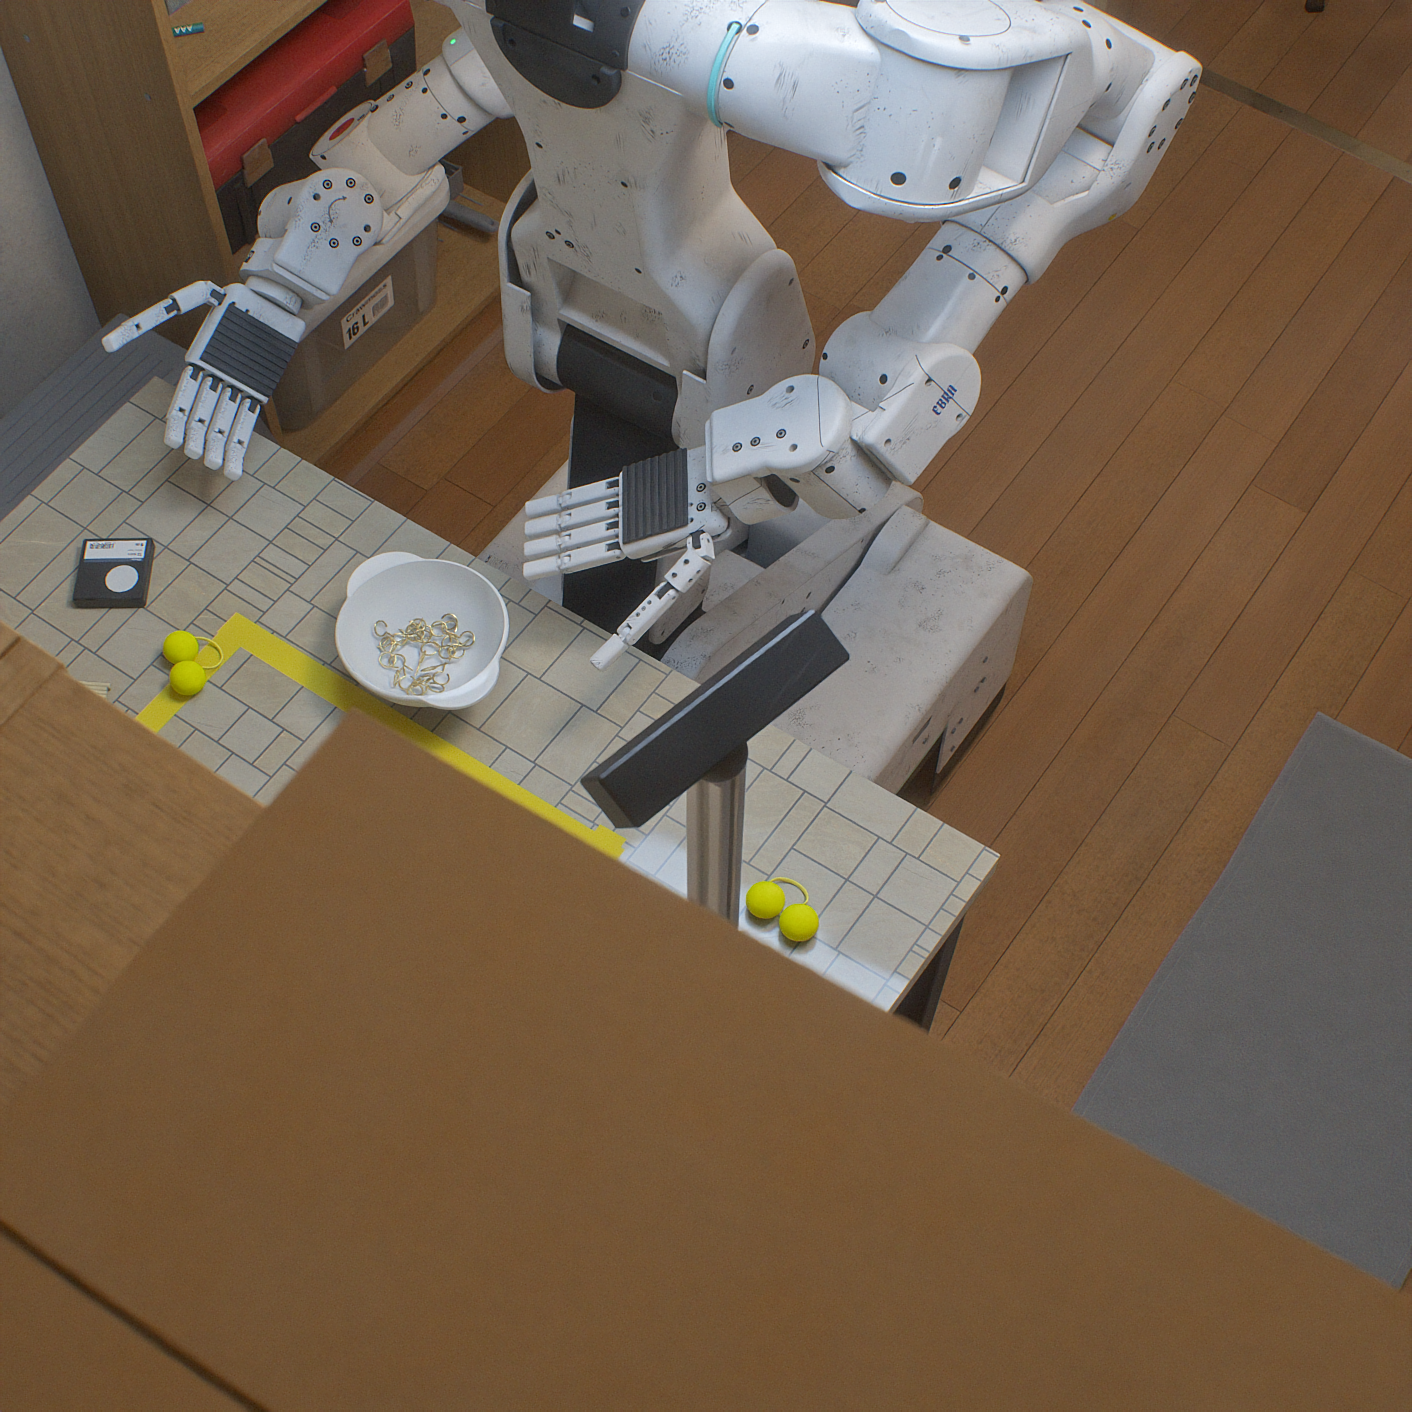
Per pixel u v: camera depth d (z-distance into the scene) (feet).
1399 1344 0.989
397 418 9.336
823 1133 1.052
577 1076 1.068
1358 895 8.080
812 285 9.752
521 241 5.231
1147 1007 7.825
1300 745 8.422
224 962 1.100
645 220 4.781
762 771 5.376
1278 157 10.247
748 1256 1.018
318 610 5.633
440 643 5.540
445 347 9.503
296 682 5.514
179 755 1.757
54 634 5.593
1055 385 9.442
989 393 9.415
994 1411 0.976
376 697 5.490
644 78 4.253
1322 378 9.482
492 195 9.693
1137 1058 7.717
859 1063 1.072
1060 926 8.040
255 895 1.121
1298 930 8.002
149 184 7.343
